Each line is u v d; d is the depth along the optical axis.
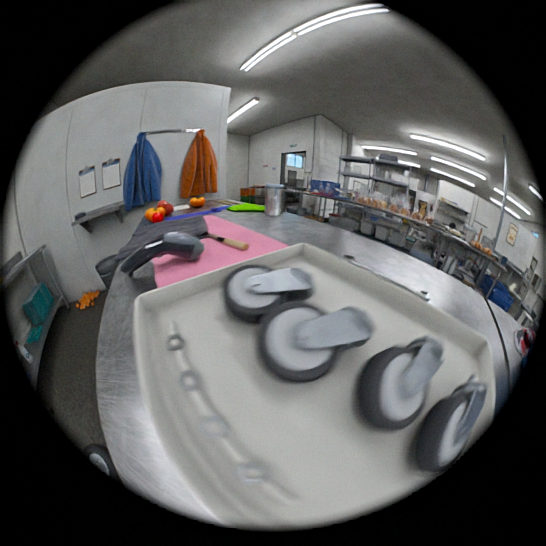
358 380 0.080
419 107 1.046
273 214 0.677
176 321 0.149
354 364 0.113
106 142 0.637
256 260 0.239
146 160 0.986
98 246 1.000
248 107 2.686
